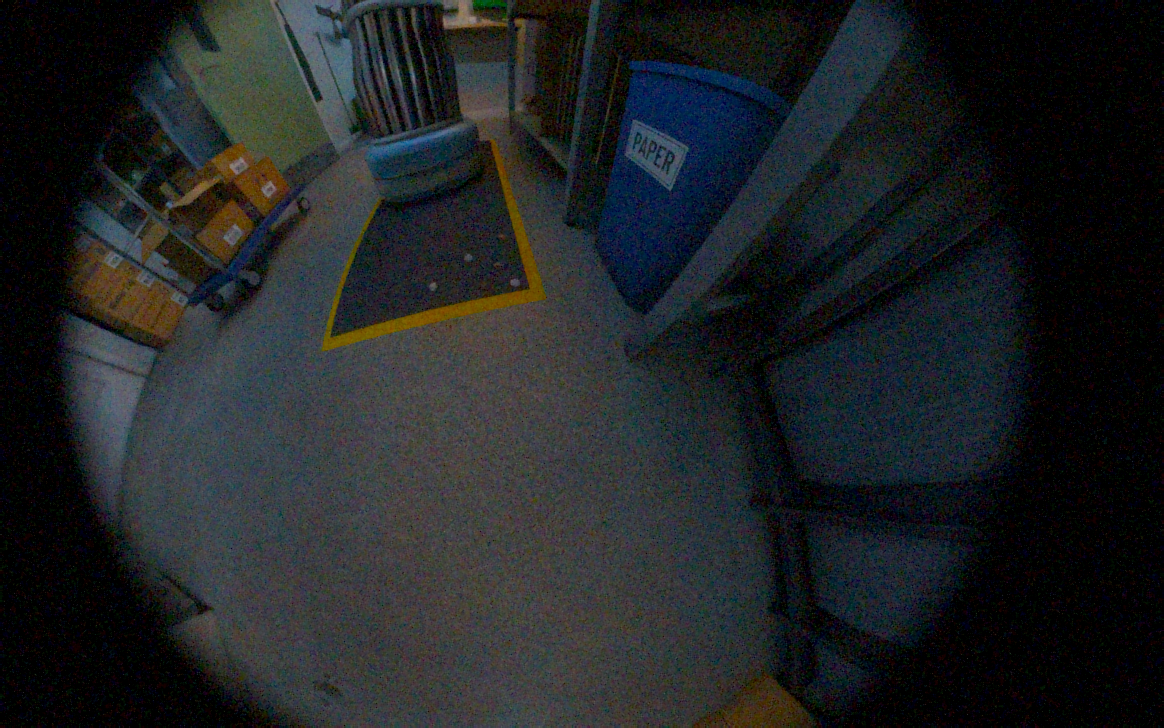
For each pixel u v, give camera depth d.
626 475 0.315
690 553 0.235
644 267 0.364
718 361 0.427
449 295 0.447
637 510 0.284
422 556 0.216
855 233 0.180
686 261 0.298
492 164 0.793
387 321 0.406
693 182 0.196
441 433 0.326
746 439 0.341
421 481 0.282
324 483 0.236
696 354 0.431
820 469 0.158
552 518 0.276
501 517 0.271
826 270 0.299
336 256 0.503
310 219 0.632
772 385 0.275
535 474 0.310
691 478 0.309
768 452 0.256
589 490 0.302
